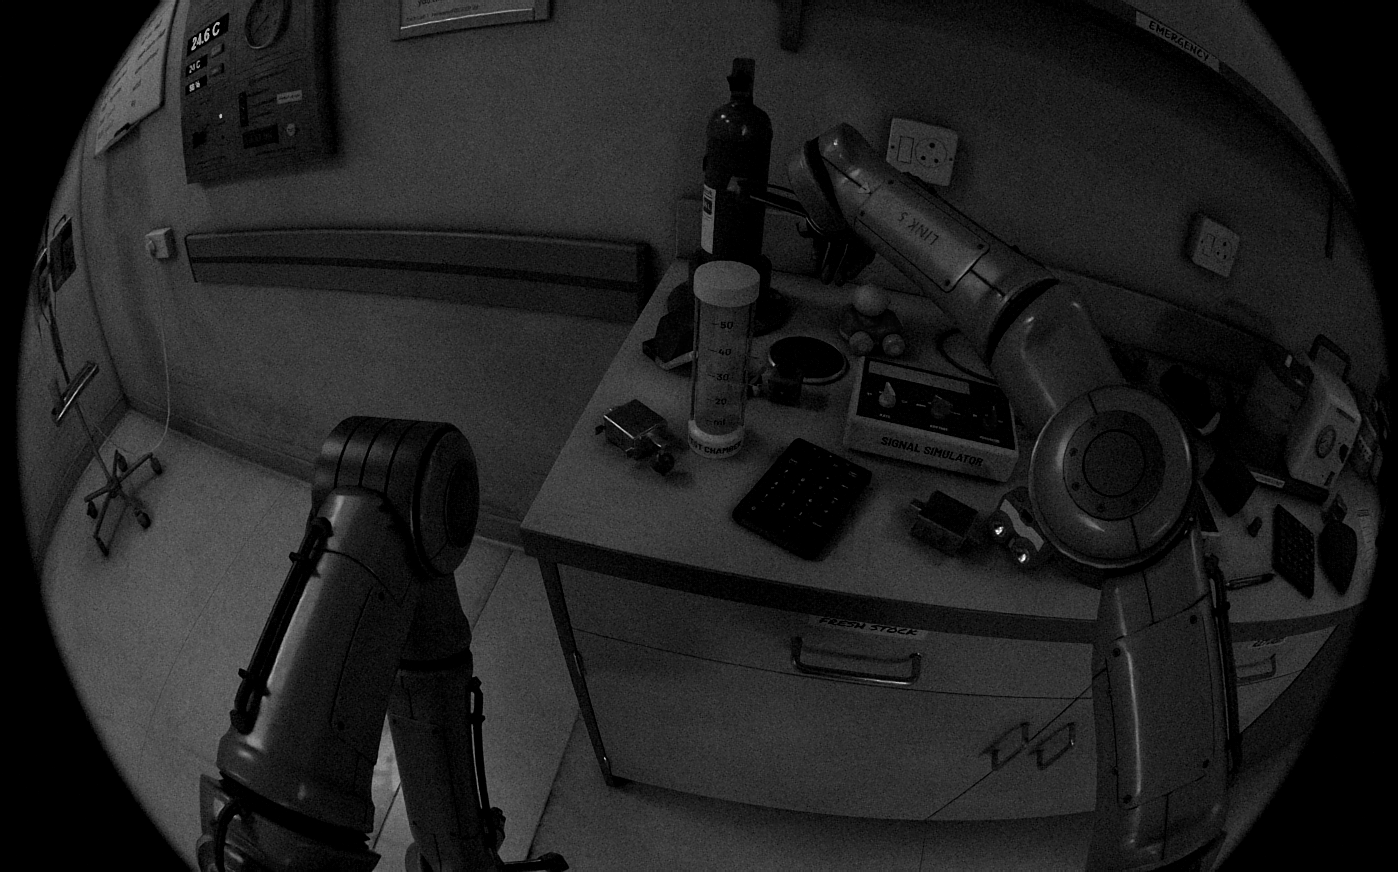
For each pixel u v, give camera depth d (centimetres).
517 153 96.3
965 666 60.9
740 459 65.8
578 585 64.6
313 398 149.3
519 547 165.3
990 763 77.9
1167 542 21.7
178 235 122.8
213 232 119.7
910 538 58.2
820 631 60.9
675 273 96.9
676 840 107.1
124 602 123.0
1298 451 58.6
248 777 16.6
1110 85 66.7
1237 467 59.3
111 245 132.6
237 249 118.8
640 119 89.2
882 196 41.8
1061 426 26.6
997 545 57.5
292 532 160.8
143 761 80.6
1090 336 29.1
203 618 130.1
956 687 64.0
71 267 95.5
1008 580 54.1
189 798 81.8
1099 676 22.4
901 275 94.5
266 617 136.2
